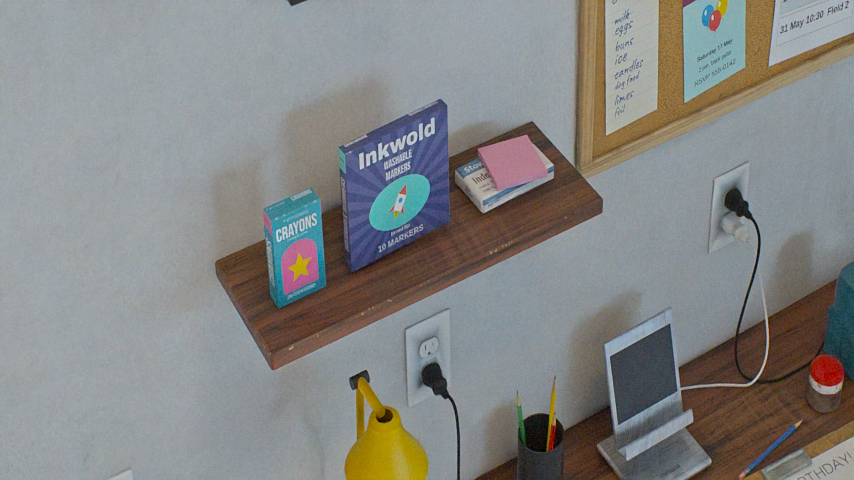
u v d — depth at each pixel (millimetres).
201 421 2156
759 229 2647
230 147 1986
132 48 1846
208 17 1886
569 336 2496
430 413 2398
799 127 2589
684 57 2345
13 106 1791
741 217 2597
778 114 2544
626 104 2319
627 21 2247
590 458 2536
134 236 1964
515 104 2219
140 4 1826
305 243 1953
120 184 1919
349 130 2078
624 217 2446
